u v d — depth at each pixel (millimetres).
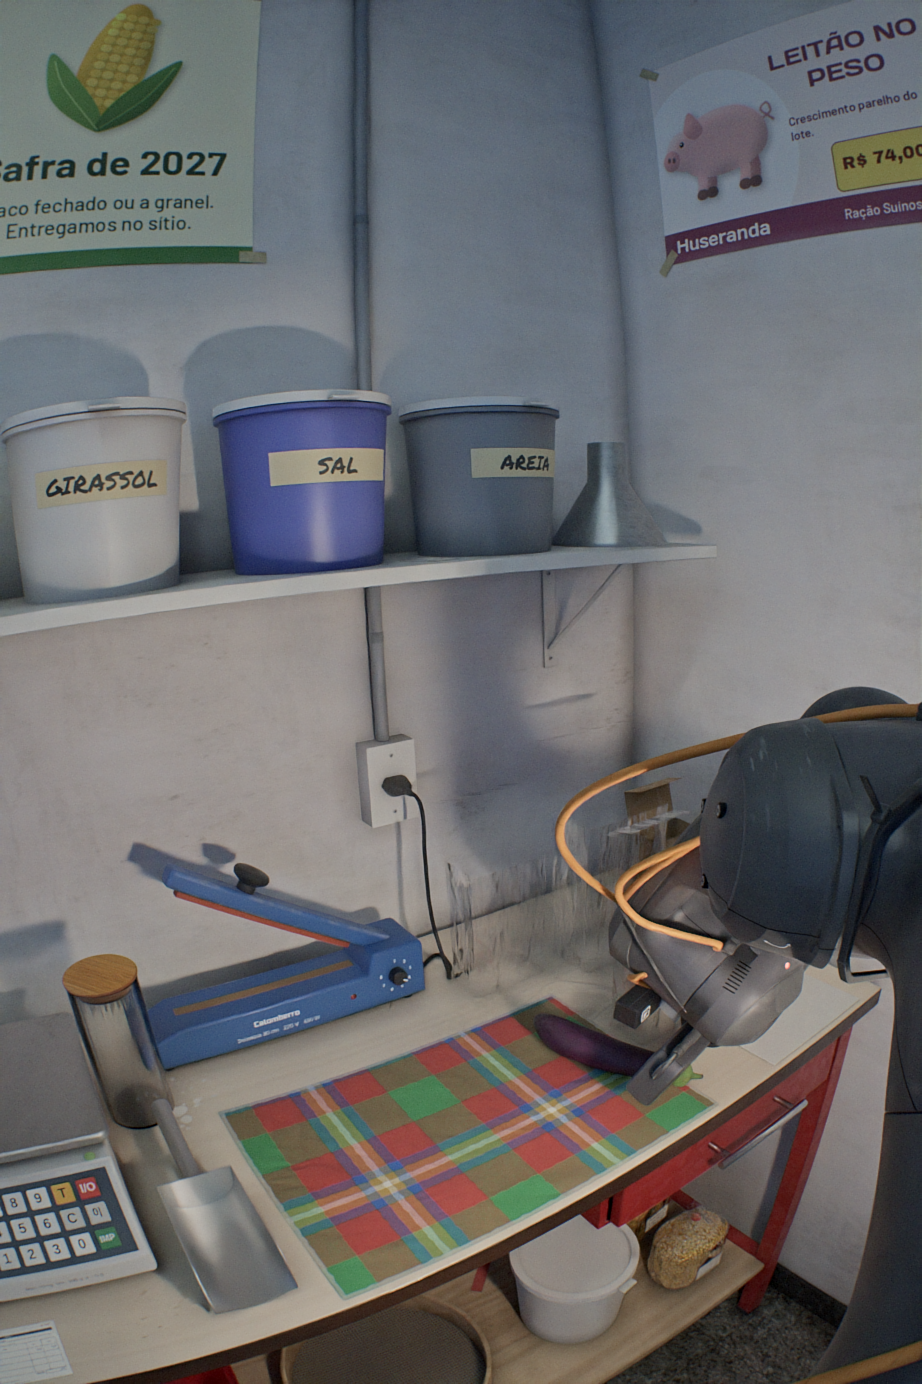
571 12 1094
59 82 710
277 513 825
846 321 923
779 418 1061
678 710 1342
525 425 939
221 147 861
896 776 282
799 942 286
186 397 927
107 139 775
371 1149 773
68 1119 640
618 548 1061
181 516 956
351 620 1112
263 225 925
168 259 868
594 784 456
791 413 1041
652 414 1271
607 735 1414
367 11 889
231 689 1034
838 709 404
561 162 1152
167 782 1005
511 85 1069
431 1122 818
